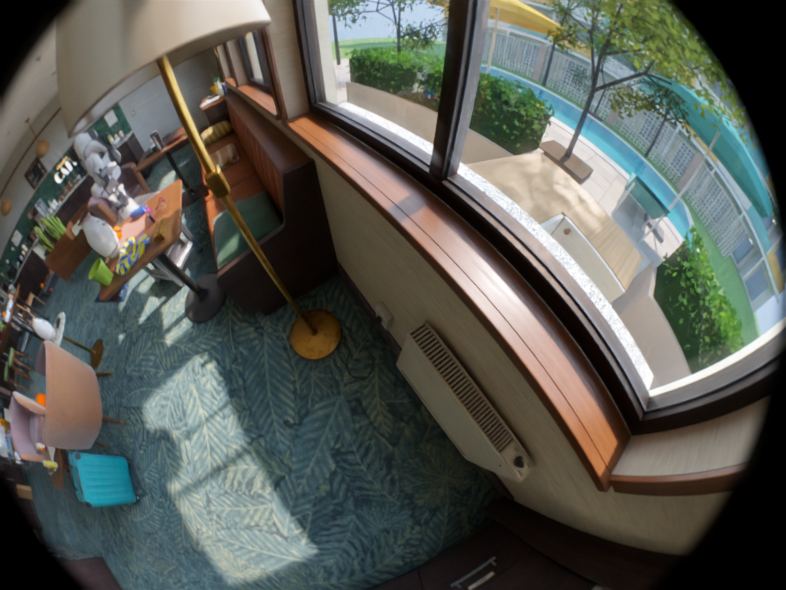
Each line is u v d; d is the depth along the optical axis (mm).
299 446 1034
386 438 1056
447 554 617
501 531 579
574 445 262
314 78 692
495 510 732
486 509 787
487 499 839
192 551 566
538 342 349
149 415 1030
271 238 987
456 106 333
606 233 767
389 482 939
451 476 933
